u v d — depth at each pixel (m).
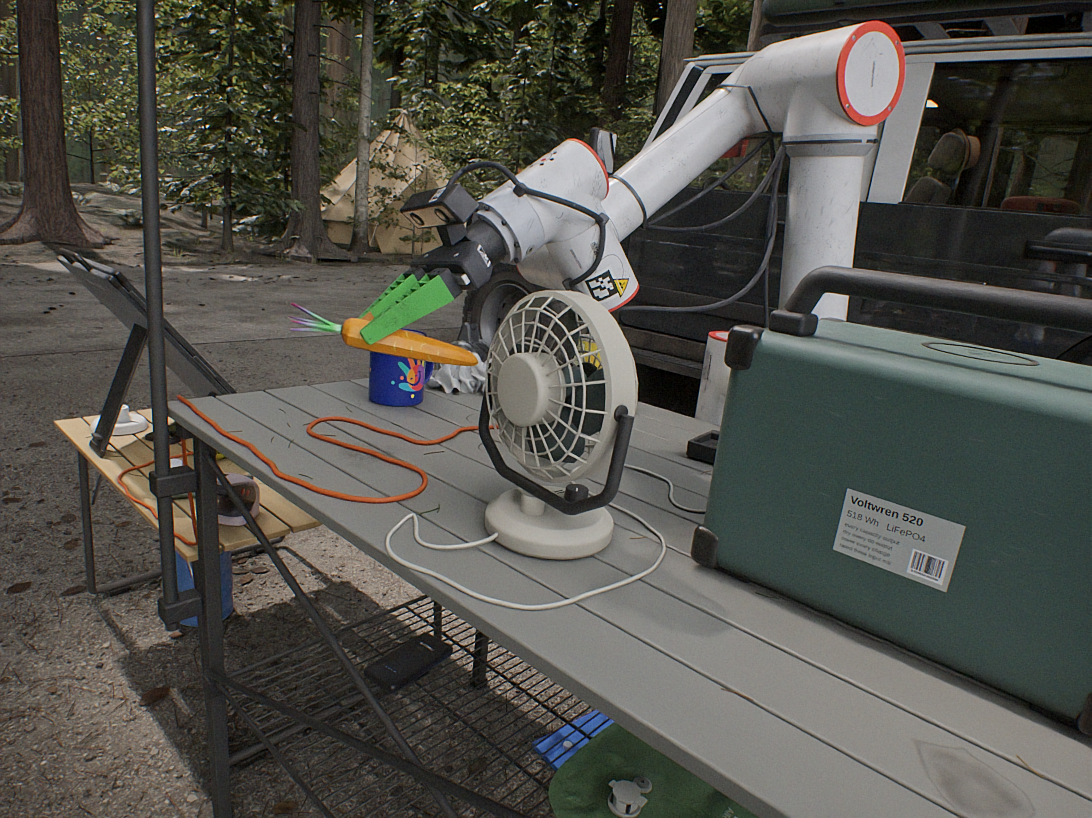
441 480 0.743
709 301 3.097
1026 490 0.424
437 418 0.955
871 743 0.406
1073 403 0.406
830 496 0.510
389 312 0.666
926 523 0.467
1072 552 0.411
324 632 0.733
